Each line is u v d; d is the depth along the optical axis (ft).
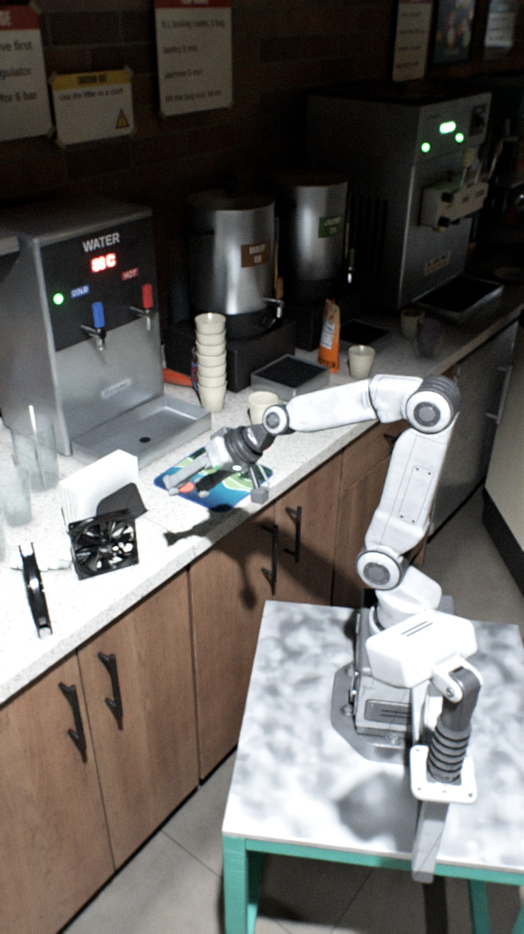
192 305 6.830
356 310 8.038
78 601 4.476
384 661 2.336
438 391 3.330
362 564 3.945
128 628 4.806
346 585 7.563
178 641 5.347
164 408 6.487
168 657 5.312
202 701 5.942
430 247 8.443
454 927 5.736
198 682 5.785
